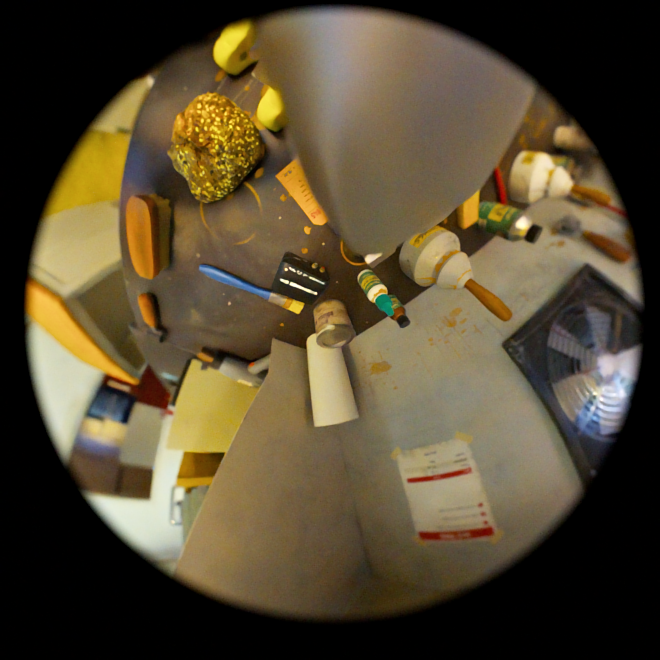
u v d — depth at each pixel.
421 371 0.241
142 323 0.179
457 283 0.150
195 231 0.120
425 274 0.189
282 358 0.315
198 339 0.274
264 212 0.136
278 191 0.122
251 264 0.182
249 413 0.179
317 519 0.103
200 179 0.069
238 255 0.166
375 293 0.195
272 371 0.271
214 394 0.312
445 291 0.272
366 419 0.266
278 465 0.149
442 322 0.252
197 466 0.179
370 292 0.199
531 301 0.123
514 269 0.160
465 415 0.148
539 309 0.108
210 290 0.191
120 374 0.328
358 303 0.300
